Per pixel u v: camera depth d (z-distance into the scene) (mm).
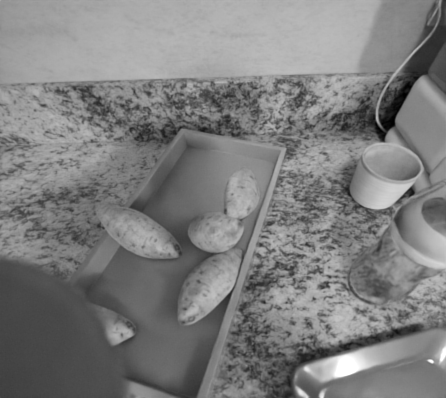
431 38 384
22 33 332
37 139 445
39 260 326
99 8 318
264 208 335
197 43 360
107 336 63
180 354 262
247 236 344
